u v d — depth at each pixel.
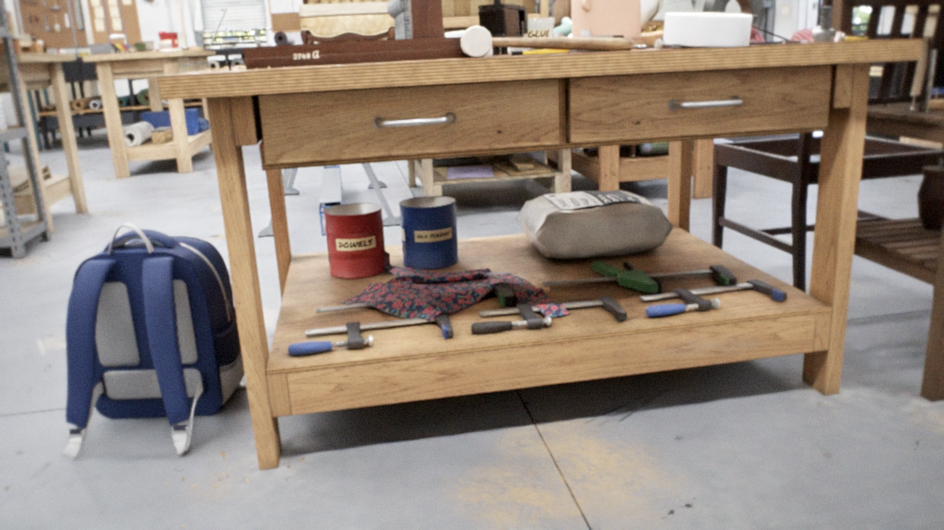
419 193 4.213
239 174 1.317
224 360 1.675
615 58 1.308
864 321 2.065
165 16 9.518
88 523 1.317
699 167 3.674
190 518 1.321
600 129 1.397
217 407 1.693
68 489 1.427
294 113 1.295
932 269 1.571
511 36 1.513
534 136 1.379
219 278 1.704
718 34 1.327
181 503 1.367
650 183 4.185
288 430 1.619
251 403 1.424
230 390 1.709
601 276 1.875
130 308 1.623
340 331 1.568
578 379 1.532
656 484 1.358
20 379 1.946
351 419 1.655
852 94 1.470
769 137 5.776
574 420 1.604
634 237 1.993
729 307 1.619
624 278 1.774
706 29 1.328
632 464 1.426
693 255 2.017
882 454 1.413
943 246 1.525
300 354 1.464
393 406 1.707
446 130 1.348
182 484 1.429
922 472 1.348
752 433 1.515
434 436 1.566
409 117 1.331
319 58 1.371
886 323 2.043
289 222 3.642
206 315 1.631
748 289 1.727
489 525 1.265
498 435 1.558
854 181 1.522
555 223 1.958
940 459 1.385
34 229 3.349
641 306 1.652
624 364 1.541
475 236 3.200
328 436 1.586
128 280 1.608
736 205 3.548
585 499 1.324
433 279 1.870
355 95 1.305
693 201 3.678
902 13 1.894
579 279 1.808
